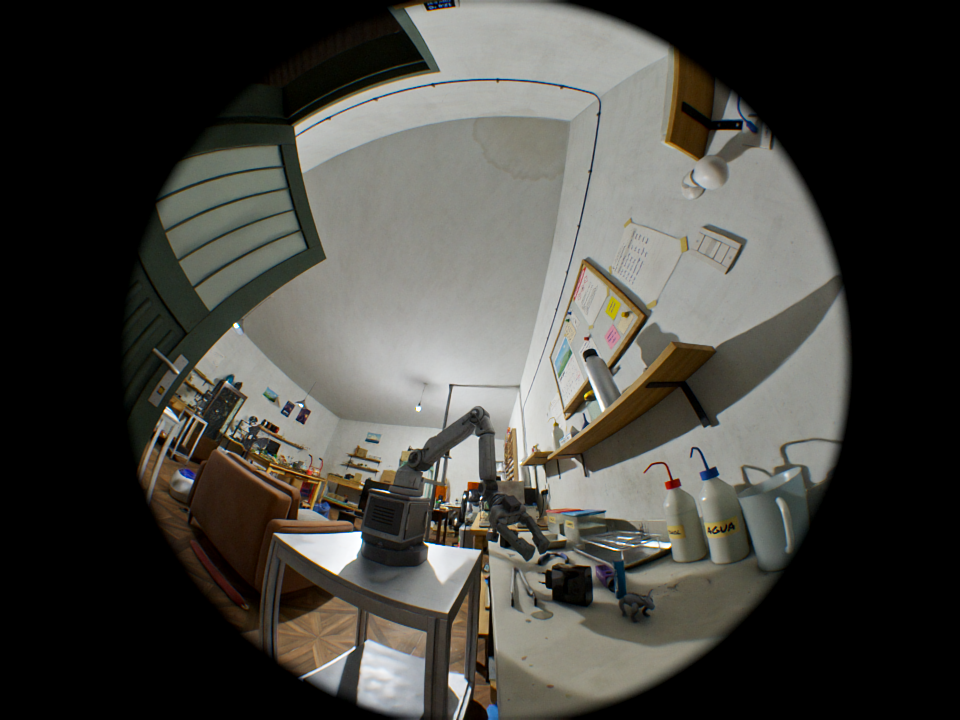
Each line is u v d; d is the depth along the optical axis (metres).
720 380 0.233
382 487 2.061
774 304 0.111
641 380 0.332
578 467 0.842
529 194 1.061
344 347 2.742
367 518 0.416
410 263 1.630
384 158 0.916
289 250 0.603
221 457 0.592
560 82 0.301
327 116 0.343
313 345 2.695
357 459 4.657
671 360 0.269
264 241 0.454
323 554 0.261
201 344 0.266
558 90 0.359
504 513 0.334
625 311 0.549
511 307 1.852
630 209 0.449
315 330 2.426
